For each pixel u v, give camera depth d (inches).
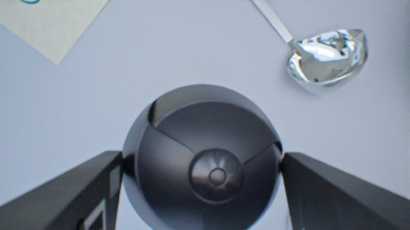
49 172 10.85
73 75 11.16
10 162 10.71
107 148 11.14
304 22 12.28
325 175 3.75
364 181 3.50
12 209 2.49
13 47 10.96
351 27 12.51
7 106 10.81
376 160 12.29
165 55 11.57
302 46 12.01
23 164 10.76
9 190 10.64
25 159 10.78
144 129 4.72
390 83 12.57
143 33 11.53
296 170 4.62
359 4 12.63
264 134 4.85
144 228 11.11
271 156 4.86
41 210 2.50
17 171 10.72
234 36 11.91
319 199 3.75
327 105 12.17
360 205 2.81
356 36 11.11
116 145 11.18
